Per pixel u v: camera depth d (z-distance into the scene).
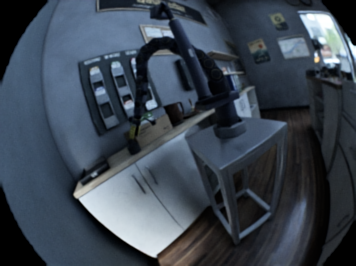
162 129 0.808
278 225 0.527
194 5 1.531
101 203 0.442
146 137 0.712
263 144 0.357
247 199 0.947
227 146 0.427
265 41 1.990
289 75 2.014
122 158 0.622
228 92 0.420
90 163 0.673
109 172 0.490
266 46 2.059
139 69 0.465
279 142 0.426
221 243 0.630
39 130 0.291
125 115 0.858
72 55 0.498
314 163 0.766
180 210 0.787
